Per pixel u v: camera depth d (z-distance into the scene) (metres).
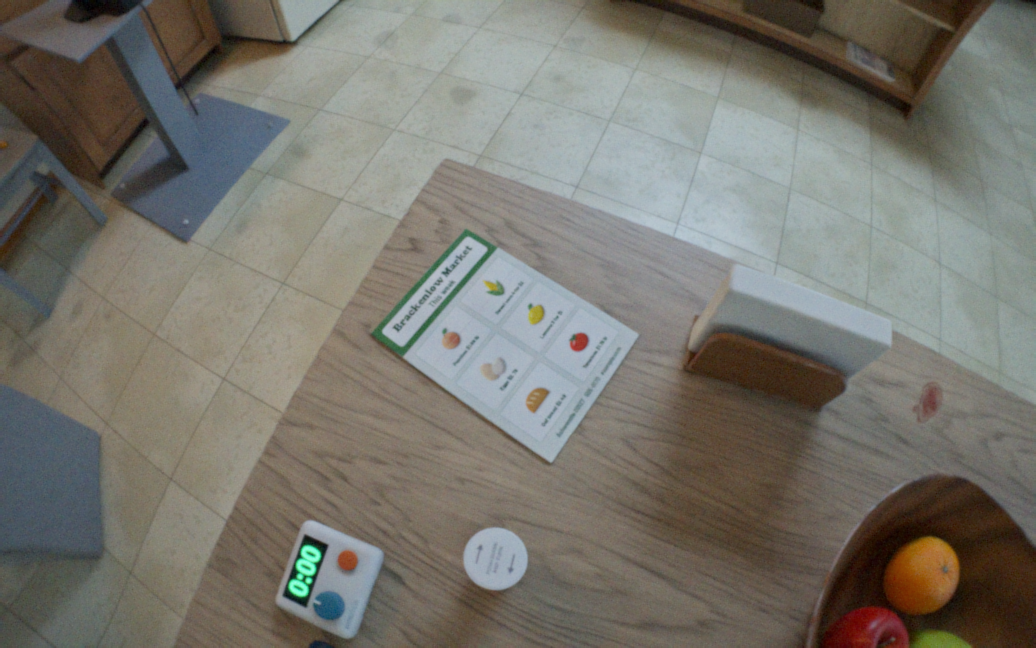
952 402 0.485
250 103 1.735
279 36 1.823
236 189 1.554
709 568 0.425
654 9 1.978
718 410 0.488
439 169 0.611
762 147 1.638
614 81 1.756
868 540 0.398
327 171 1.576
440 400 0.493
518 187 0.599
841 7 1.659
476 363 0.505
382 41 1.866
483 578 0.354
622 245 0.567
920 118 1.785
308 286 1.401
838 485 0.453
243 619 0.397
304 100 1.726
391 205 1.516
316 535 0.412
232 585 0.410
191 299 1.383
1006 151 1.754
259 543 0.430
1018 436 0.462
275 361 1.306
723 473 0.462
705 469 0.464
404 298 0.535
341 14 1.969
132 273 1.424
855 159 1.639
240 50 1.897
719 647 0.393
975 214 1.567
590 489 0.458
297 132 1.656
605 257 0.560
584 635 0.403
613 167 1.580
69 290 1.400
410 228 0.575
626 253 0.562
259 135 1.640
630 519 0.446
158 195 1.542
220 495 1.151
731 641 0.395
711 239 1.472
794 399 0.478
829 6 1.686
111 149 1.515
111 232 1.498
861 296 1.398
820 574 0.417
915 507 0.390
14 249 1.485
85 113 1.330
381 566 0.427
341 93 1.735
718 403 0.491
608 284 0.546
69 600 0.984
